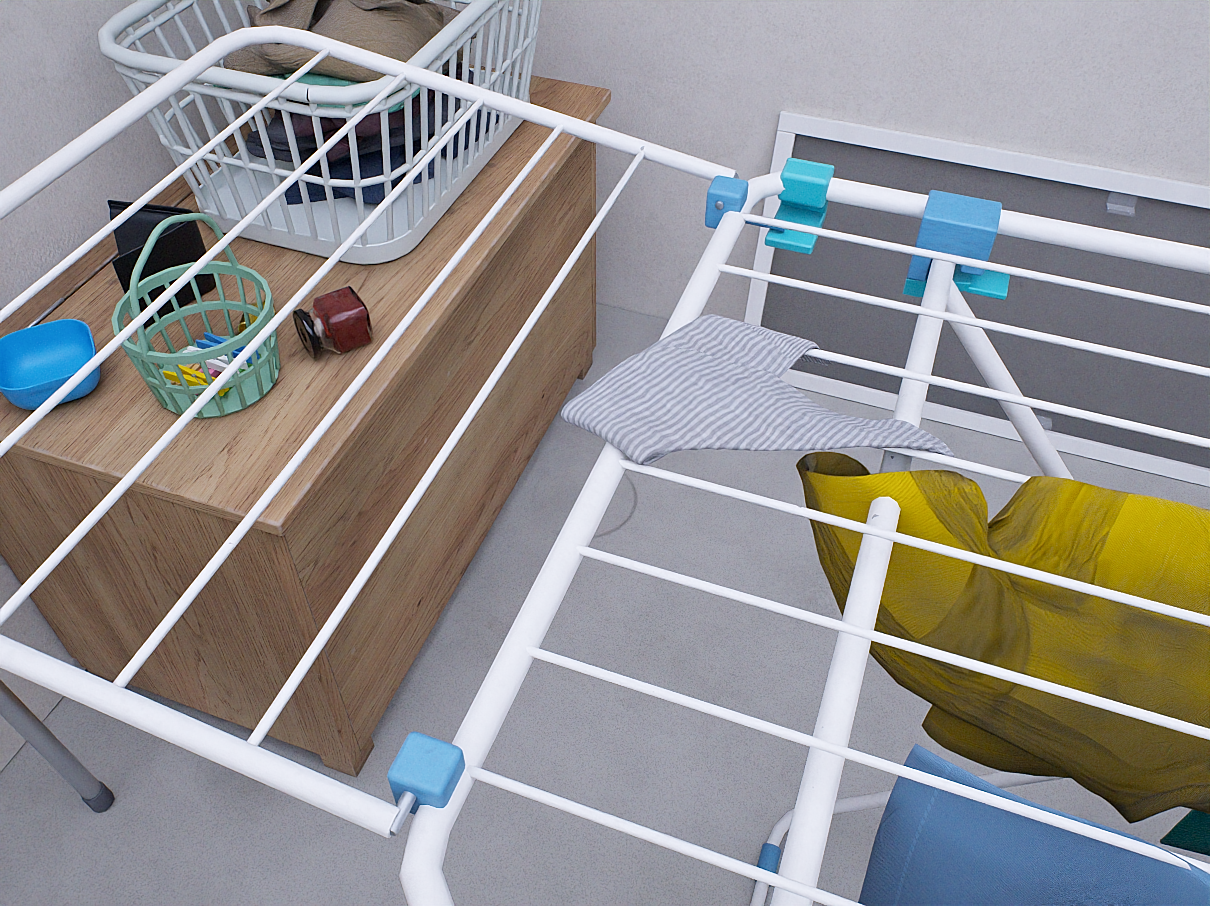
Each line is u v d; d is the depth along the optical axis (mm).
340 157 1210
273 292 1193
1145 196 1524
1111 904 426
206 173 1192
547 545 1637
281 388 1080
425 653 1498
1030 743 614
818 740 417
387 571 1271
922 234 681
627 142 705
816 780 430
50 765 1376
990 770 1374
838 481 547
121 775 1366
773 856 1270
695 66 1649
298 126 1203
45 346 1095
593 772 1371
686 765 1378
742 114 1678
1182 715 555
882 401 1845
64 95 1183
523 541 1642
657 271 1962
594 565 1609
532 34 1371
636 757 1386
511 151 1411
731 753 1390
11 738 1368
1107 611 522
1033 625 550
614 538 1647
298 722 1285
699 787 1356
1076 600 525
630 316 2036
